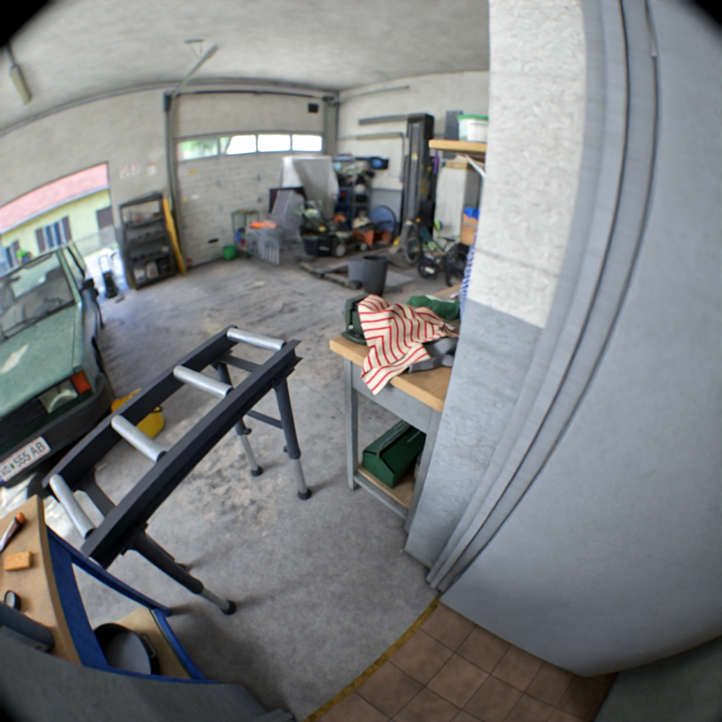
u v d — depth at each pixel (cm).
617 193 26.9
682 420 29.2
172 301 373.6
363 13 176.5
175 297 385.8
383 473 143.2
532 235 44.7
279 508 149.0
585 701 57.3
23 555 29.2
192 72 220.6
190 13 108.3
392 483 142.1
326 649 93.0
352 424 130.6
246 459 173.4
